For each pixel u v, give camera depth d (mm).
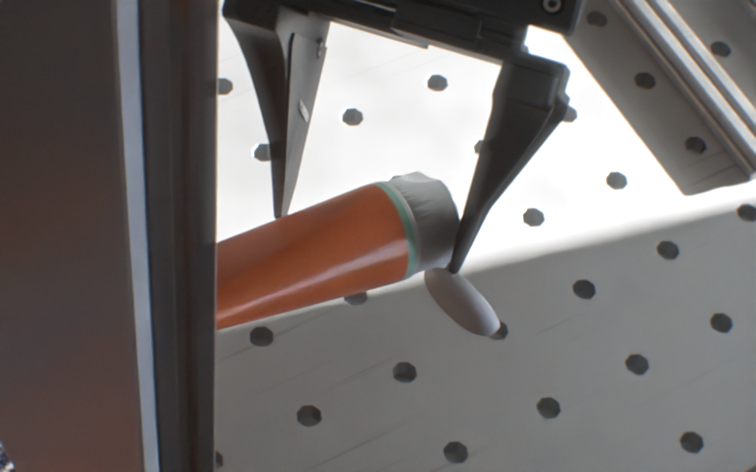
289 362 928
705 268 976
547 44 1056
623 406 926
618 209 994
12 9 481
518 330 947
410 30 620
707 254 982
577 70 1046
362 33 1051
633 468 907
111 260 486
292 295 682
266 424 907
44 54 466
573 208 992
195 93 427
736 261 980
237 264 685
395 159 1003
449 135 1014
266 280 676
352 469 897
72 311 569
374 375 927
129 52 402
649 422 922
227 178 988
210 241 481
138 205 451
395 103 1024
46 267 581
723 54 1073
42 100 489
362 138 1009
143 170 442
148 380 523
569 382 932
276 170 701
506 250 974
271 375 923
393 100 1025
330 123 1013
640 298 963
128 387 533
